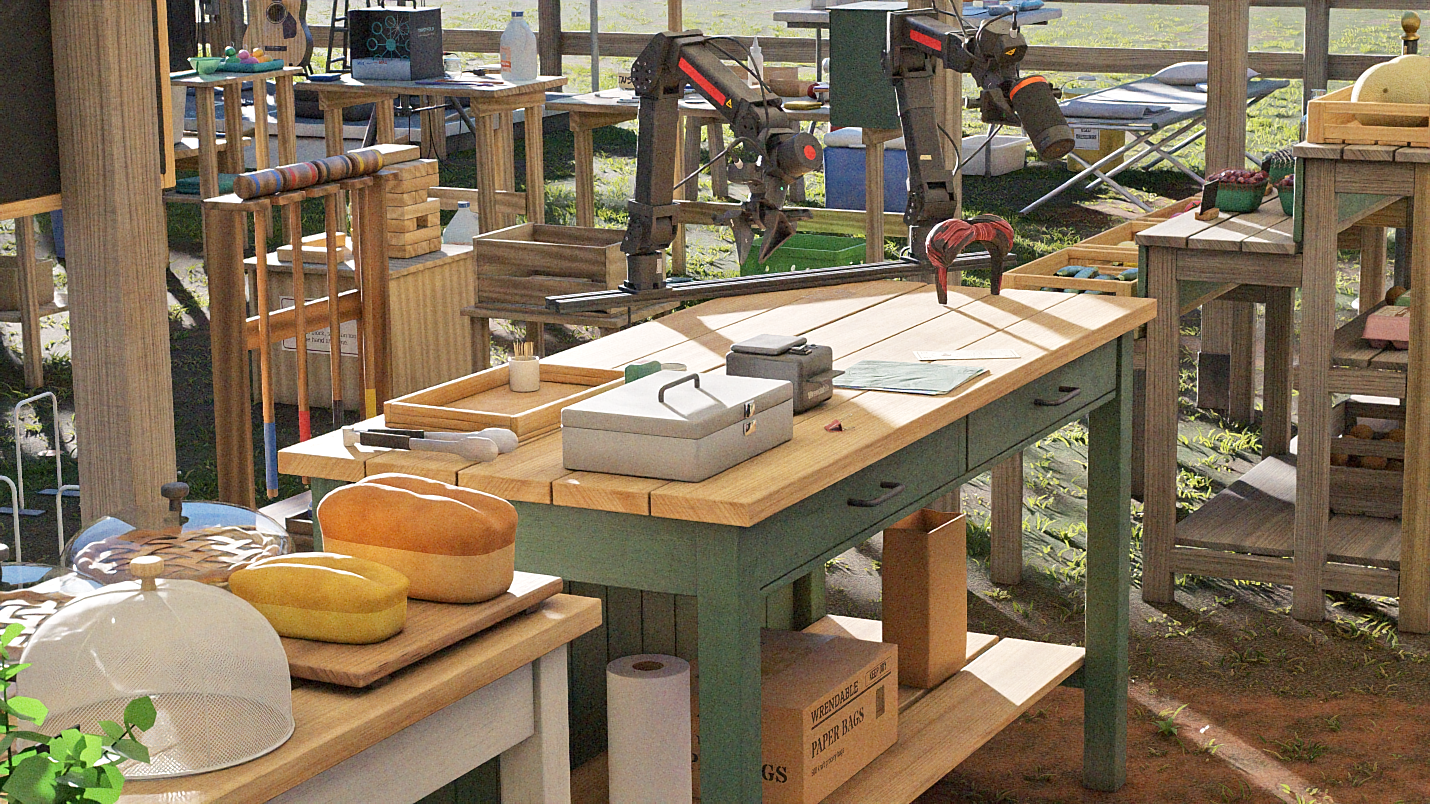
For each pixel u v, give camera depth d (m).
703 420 3.512
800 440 3.744
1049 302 4.756
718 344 4.419
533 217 10.373
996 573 6.205
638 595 4.558
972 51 4.790
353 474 3.677
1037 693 4.680
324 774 2.821
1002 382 4.150
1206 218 6.062
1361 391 5.754
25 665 2.243
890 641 4.709
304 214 11.916
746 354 3.912
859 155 11.561
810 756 4.125
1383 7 14.004
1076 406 4.565
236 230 6.405
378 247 6.951
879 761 4.349
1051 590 6.146
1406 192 5.634
